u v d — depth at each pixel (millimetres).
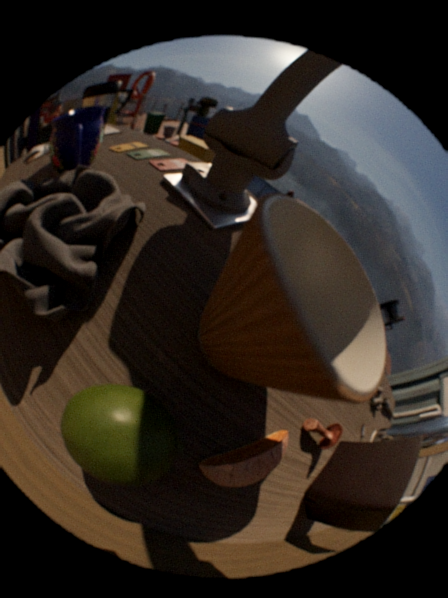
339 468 107
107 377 96
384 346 60
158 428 60
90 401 52
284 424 137
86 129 75
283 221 82
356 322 87
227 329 67
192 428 106
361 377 55
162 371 115
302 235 94
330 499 67
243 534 54
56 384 73
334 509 51
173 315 136
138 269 137
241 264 52
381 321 70
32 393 57
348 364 73
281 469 113
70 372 83
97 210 103
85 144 97
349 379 60
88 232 100
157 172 206
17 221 50
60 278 90
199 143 1292
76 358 89
